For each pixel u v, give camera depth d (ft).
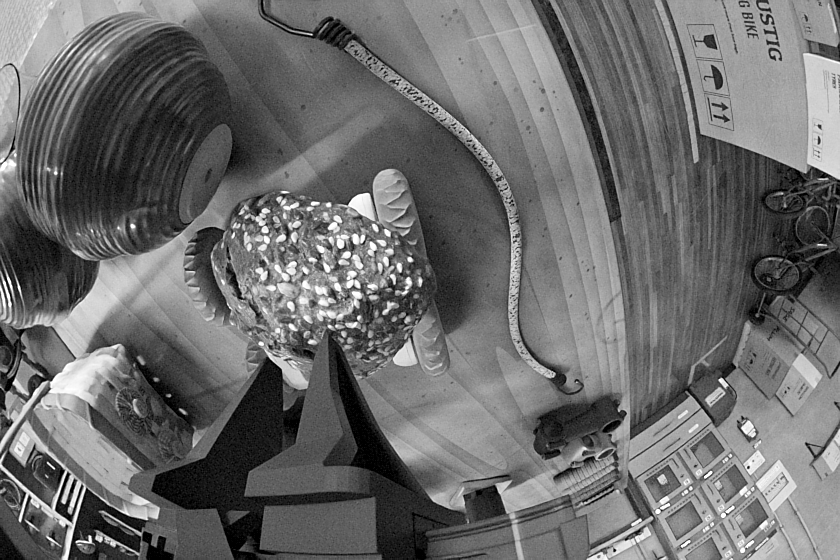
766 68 1.806
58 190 0.204
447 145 0.661
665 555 5.188
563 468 1.620
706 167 4.007
